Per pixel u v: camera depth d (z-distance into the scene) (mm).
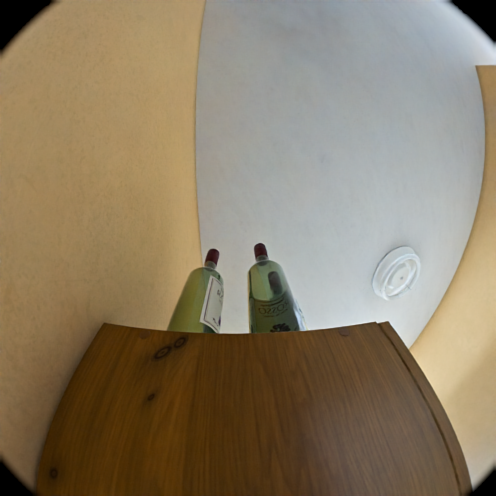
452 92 388
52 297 105
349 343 161
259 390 123
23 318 69
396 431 75
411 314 1120
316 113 555
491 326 543
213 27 362
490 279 618
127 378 118
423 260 887
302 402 113
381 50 375
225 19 343
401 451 58
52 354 92
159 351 148
